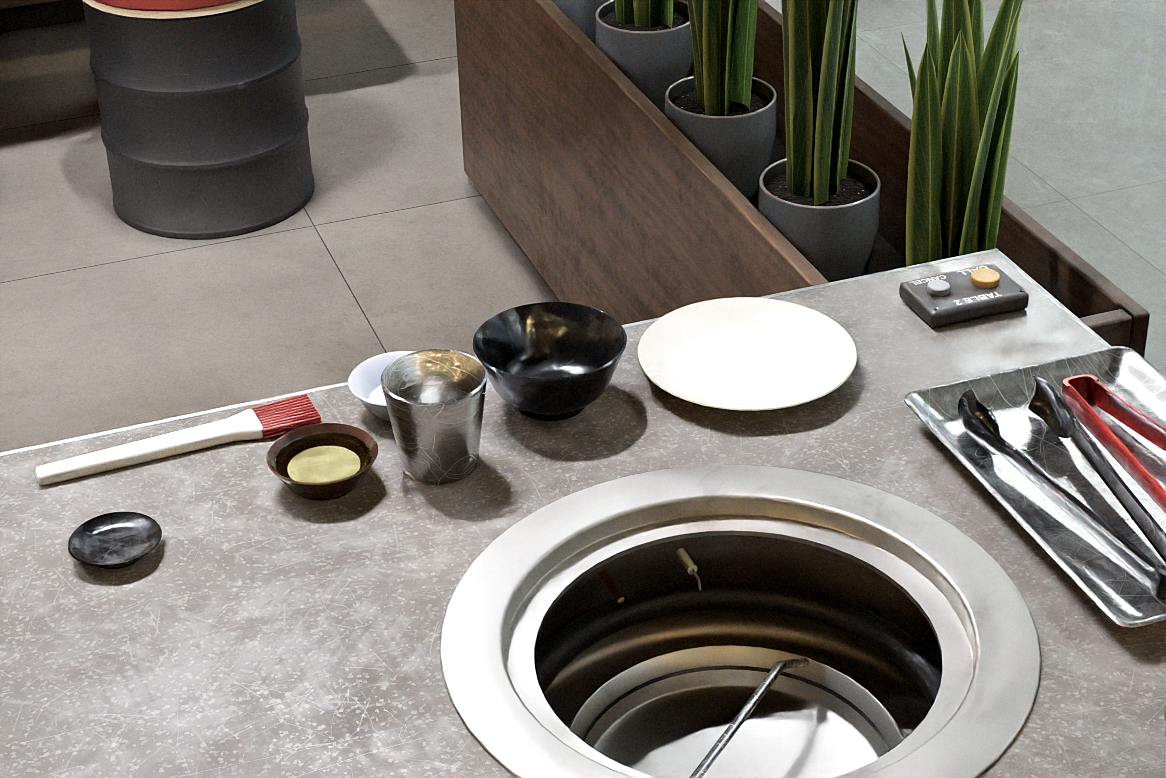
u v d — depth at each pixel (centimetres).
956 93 210.7
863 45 406.2
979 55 217.6
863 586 148.9
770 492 146.5
